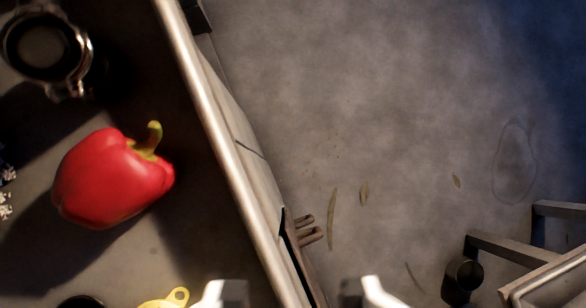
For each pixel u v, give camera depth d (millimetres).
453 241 1417
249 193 381
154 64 389
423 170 1373
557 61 1532
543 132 1521
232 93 1176
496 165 1462
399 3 1329
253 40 1190
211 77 519
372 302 162
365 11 1294
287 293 381
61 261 369
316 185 1262
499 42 1451
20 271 359
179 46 344
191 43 398
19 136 356
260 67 1199
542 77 1513
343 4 1271
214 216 410
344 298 167
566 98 1550
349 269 1303
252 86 1193
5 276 356
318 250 1270
